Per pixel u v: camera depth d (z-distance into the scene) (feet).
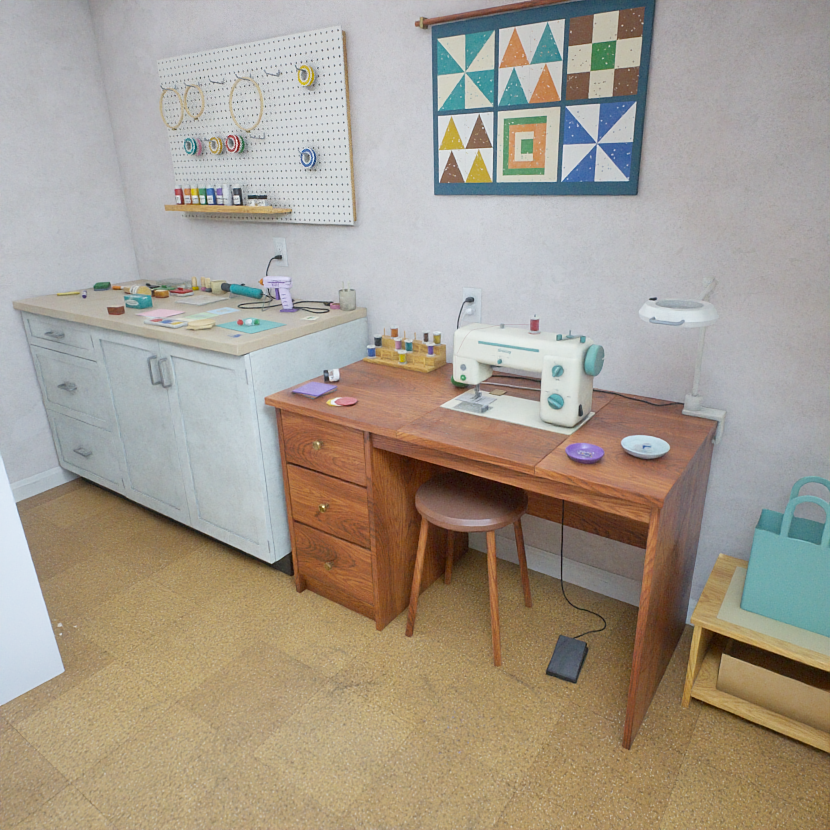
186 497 7.975
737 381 5.686
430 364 7.121
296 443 6.524
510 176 6.254
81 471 9.525
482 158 6.363
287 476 6.788
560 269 6.308
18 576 5.755
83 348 8.340
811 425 5.454
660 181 5.534
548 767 5.146
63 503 9.506
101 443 8.901
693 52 5.096
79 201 9.542
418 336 7.589
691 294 5.678
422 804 4.877
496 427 5.524
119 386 8.103
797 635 5.081
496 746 5.345
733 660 5.437
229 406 6.872
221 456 7.266
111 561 8.049
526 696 5.836
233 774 5.163
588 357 5.203
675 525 5.027
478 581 7.462
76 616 7.065
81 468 9.526
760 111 4.965
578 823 4.705
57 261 9.448
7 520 5.578
